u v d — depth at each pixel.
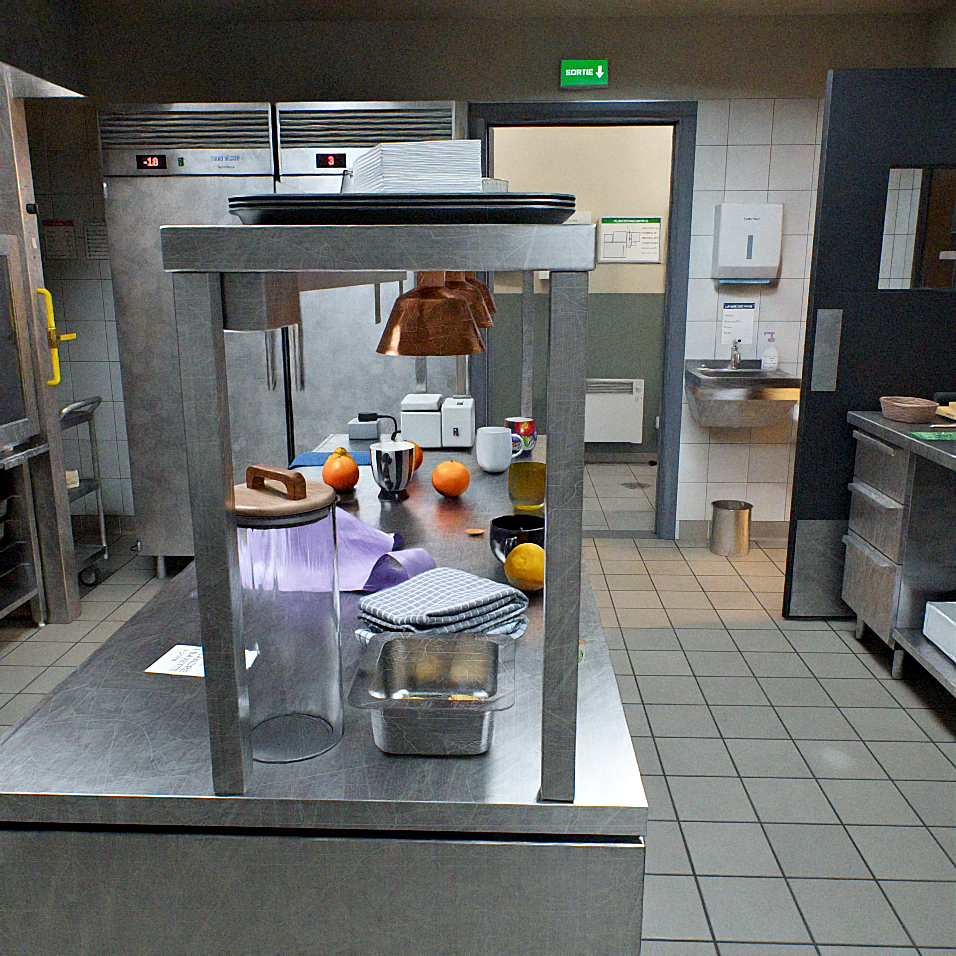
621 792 0.804
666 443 4.444
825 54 4.003
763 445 4.430
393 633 0.995
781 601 3.702
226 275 0.729
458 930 0.821
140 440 3.756
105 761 0.857
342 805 0.795
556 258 0.677
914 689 2.927
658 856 2.098
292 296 0.822
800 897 1.961
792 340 4.304
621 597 3.751
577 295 0.687
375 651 0.948
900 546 2.860
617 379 6.156
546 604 0.748
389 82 4.102
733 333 4.304
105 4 3.791
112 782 0.822
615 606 3.651
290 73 4.109
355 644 1.122
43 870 0.823
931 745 2.584
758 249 4.087
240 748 0.791
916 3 3.801
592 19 4.006
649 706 2.817
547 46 4.040
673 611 3.597
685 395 4.387
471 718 0.847
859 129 3.064
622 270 6.049
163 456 3.768
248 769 0.811
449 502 1.804
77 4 2.971
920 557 2.864
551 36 4.029
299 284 1.138
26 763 0.853
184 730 0.914
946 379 3.251
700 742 2.602
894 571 2.890
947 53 3.796
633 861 0.797
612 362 6.197
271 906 0.823
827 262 3.171
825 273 3.180
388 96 4.116
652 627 3.437
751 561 4.212
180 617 1.211
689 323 4.304
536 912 0.813
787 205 4.160
